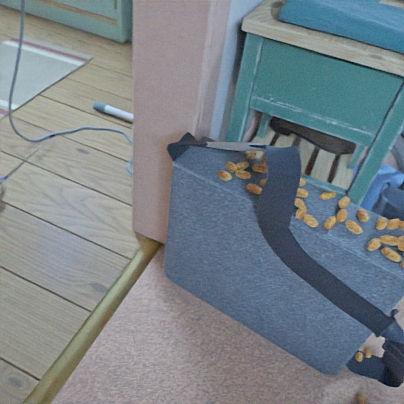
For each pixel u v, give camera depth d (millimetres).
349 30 650
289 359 768
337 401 721
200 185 649
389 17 735
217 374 730
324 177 1111
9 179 1036
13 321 757
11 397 661
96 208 998
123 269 874
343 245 561
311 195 633
